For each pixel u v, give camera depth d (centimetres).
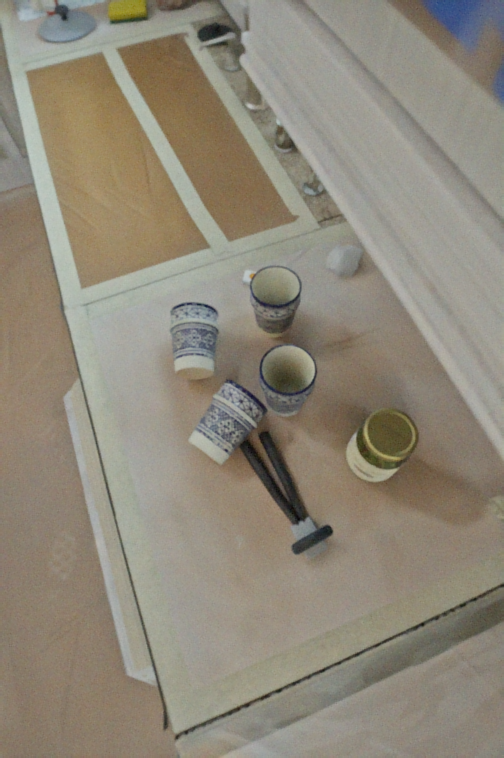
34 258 203.5
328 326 76.7
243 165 96.5
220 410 62.6
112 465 66.9
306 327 76.7
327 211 88.6
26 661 133.8
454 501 63.4
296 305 68.7
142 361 74.6
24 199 220.6
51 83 110.3
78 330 77.5
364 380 72.1
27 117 104.4
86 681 131.3
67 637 136.5
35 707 128.5
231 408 62.2
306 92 30.4
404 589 58.6
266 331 74.1
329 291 79.9
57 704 128.7
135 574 60.2
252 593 58.9
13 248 206.6
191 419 69.9
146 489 65.3
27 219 214.5
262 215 89.0
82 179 94.3
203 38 115.8
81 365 74.5
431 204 22.2
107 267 83.6
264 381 60.4
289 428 68.9
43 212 90.3
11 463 161.4
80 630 137.3
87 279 82.5
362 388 71.5
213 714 53.1
